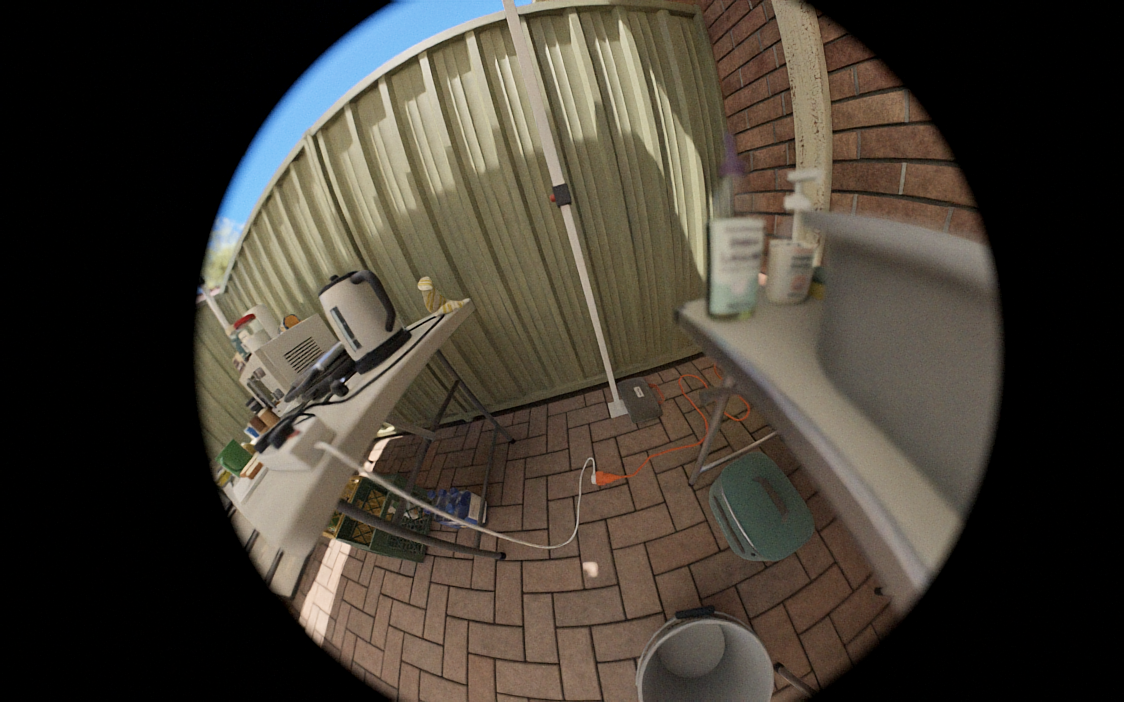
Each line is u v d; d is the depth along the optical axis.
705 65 0.347
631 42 0.290
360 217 0.457
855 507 0.054
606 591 0.400
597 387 1.192
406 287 0.680
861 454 0.068
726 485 0.434
